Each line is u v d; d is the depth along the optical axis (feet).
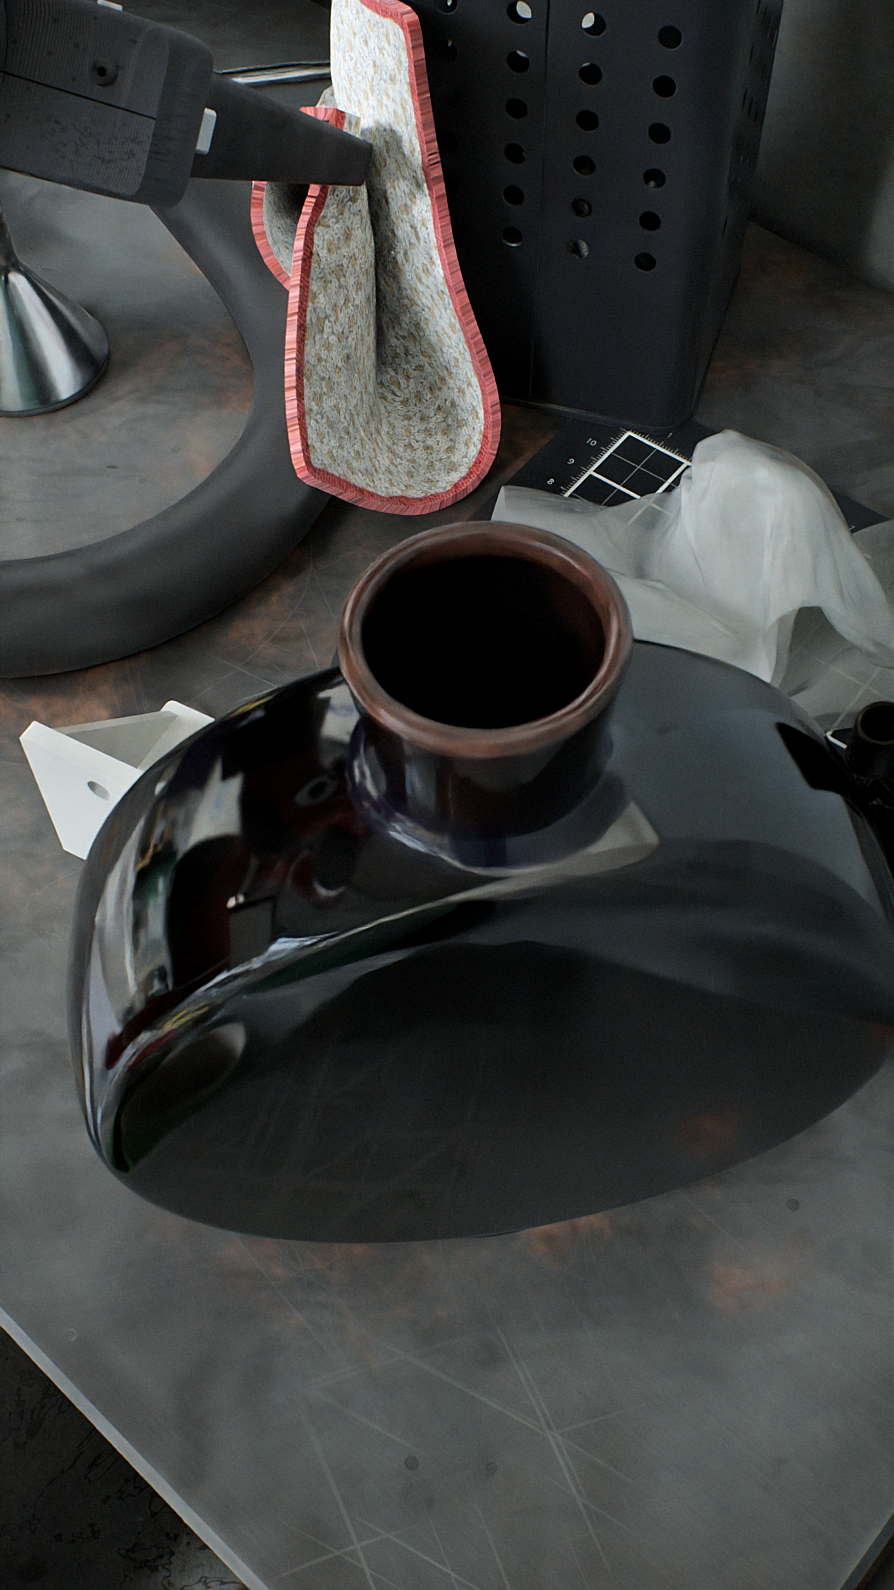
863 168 1.995
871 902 0.957
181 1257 1.339
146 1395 1.275
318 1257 1.339
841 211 2.063
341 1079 0.971
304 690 0.940
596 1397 1.274
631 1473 1.240
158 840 0.942
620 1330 1.304
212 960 0.883
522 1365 1.288
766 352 1.977
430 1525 1.220
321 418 1.635
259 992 0.875
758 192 2.138
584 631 0.834
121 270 2.074
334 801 0.880
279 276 1.759
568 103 1.569
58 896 1.539
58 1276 1.330
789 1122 1.174
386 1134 1.051
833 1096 1.145
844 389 1.939
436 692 0.911
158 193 1.166
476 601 0.864
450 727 0.758
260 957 0.867
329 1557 1.207
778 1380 1.280
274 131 1.383
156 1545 3.172
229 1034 0.908
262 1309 1.315
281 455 1.708
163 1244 1.346
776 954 0.929
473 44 1.548
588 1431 1.259
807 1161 1.385
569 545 0.821
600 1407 1.269
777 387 1.941
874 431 1.898
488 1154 1.111
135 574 1.619
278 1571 1.201
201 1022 0.895
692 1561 1.204
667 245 1.666
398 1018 0.915
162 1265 1.336
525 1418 1.265
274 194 1.867
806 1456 1.247
